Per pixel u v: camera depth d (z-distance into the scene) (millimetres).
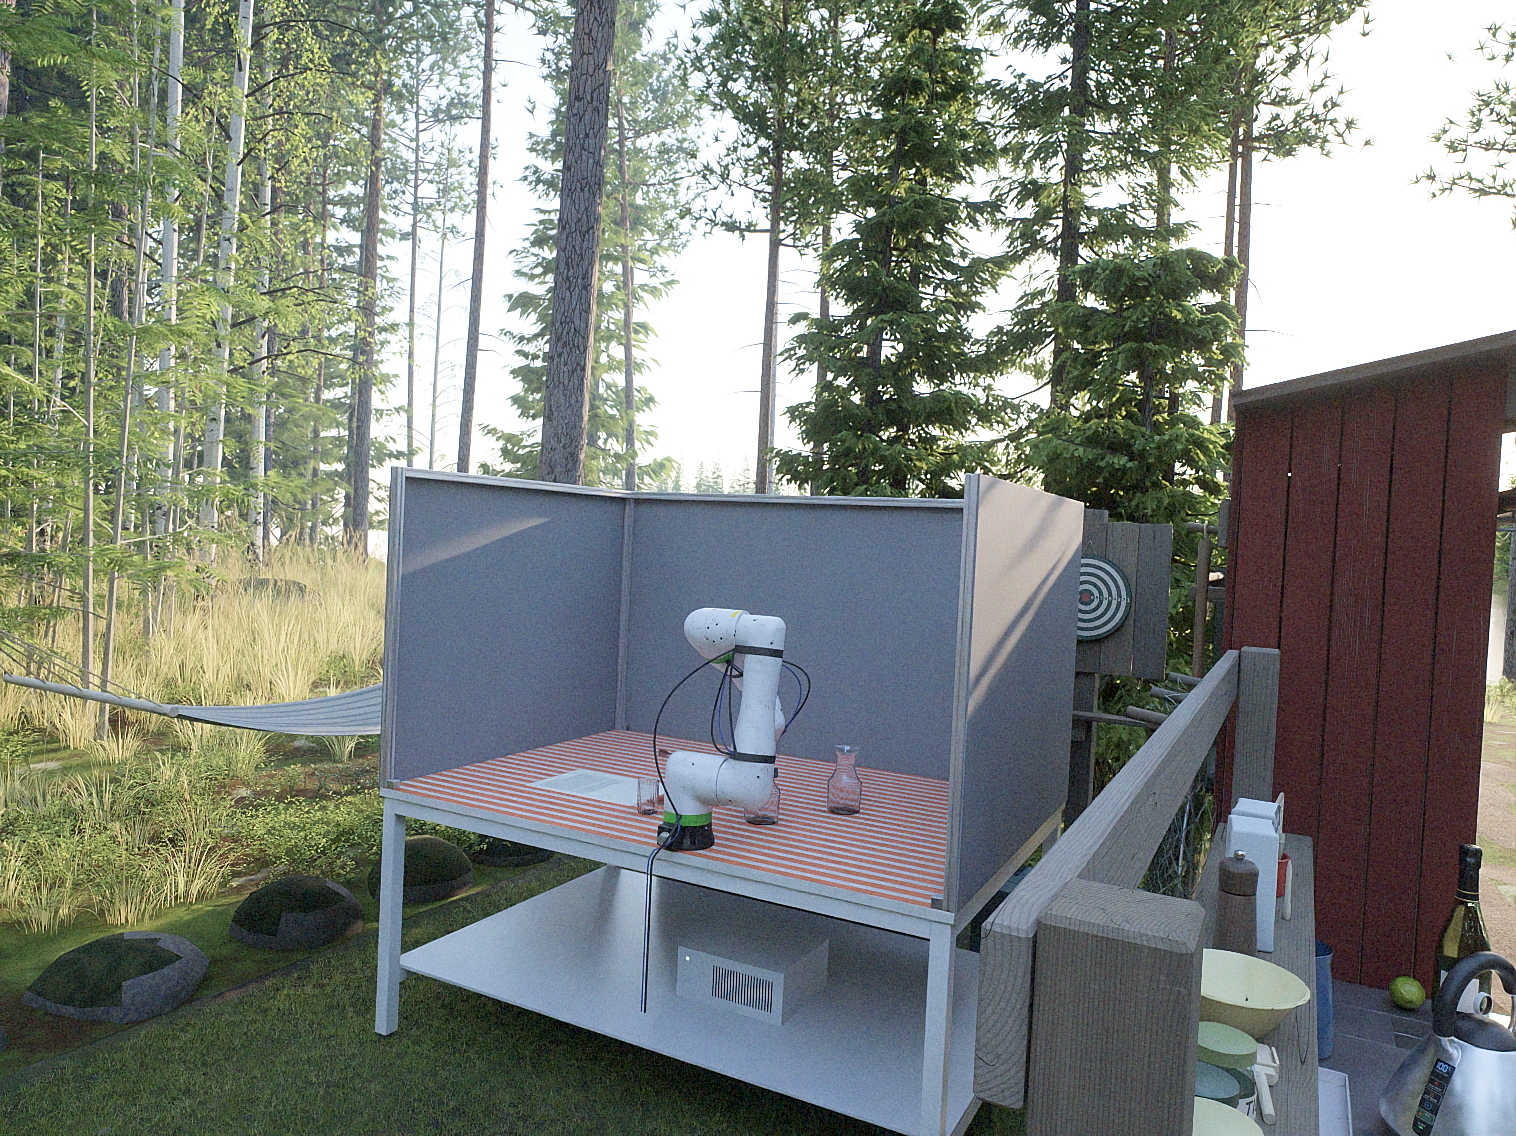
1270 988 1170
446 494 3449
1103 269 5925
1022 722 2861
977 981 3376
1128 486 5950
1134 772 863
